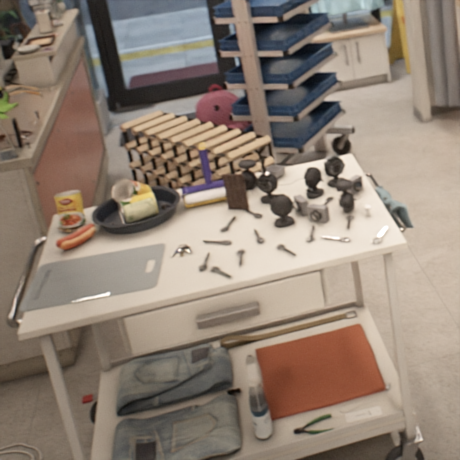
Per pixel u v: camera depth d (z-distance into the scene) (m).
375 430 2.379
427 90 5.343
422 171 4.639
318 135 4.577
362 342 2.729
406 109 5.683
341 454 2.594
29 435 2.840
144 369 2.678
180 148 3.853
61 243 2.348
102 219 2.532
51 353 2.041
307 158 5.013
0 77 3.880
